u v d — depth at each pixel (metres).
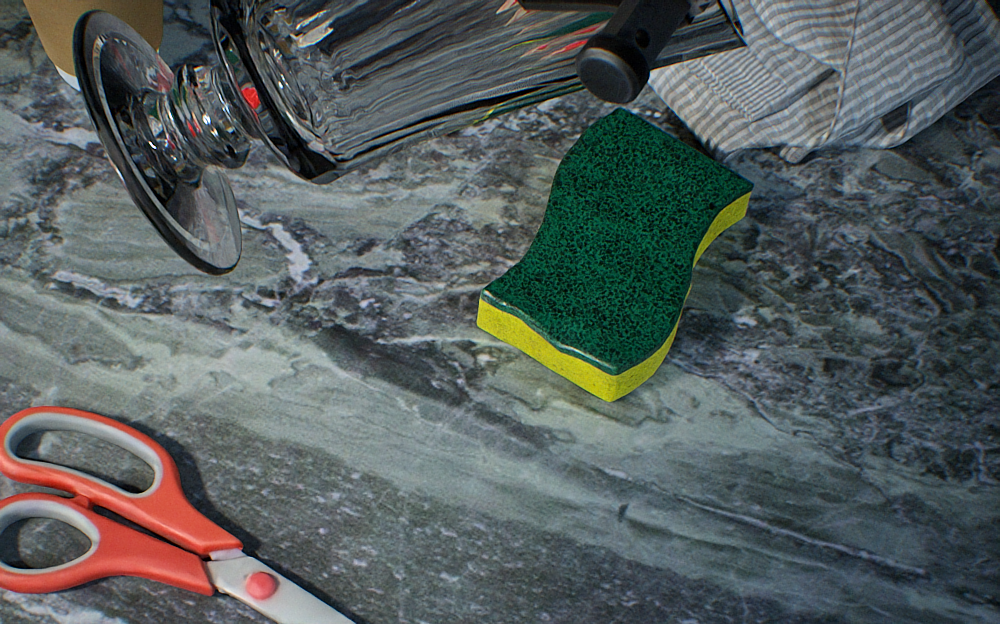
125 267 0.784
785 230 0.798
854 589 0.727
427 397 0.760
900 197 0.806
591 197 0.771
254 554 0.729
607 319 0.746
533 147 0.814
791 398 0.763
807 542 0.735
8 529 0.732
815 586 0.727
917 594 0.727
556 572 0.728
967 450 0.754
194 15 0.842
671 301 0.751
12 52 0.831
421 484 0.743
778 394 0.763
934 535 0.737
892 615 0.723
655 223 0.767
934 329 0.778
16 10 0.841
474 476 0.745
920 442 0.755
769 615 0.722
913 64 0.793
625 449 0.751
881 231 0.798
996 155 0.816
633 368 0.743
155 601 0.720
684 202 0.772
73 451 0.747
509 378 0.764
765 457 0.751
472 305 0.779
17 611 0.717
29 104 0.819
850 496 0.744
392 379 0.763
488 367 0.766
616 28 0.350
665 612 0.721
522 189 0.804
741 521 0.739
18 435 0.740
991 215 0.803
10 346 0.767
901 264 0.791
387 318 0.776
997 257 0.794
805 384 0.766
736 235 0.796
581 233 0.764
